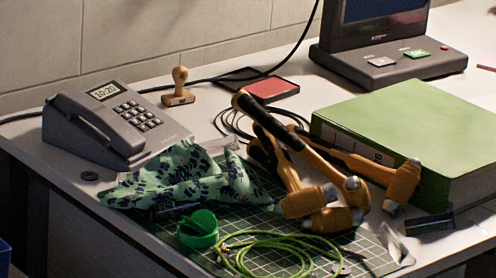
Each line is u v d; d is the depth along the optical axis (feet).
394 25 9.515
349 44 9.318
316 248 7.088
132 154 7.665
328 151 7.874
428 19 10.444
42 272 8.686
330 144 7.907
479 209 7.697
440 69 9.340
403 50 9.444
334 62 9.218
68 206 8.059
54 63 8.613
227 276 6.788
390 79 9.061
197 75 9.059
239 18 9.574
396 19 9.503
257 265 6.910
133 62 9.060
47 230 8.578
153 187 7.447
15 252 8.414
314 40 9.828
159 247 7.047
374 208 7.594
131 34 8.955
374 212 7.551
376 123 8.003
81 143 7.778
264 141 7.781
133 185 7.439
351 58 9.223
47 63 8.576
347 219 7.221
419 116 8.150
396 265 7.036
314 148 7.948
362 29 9.331
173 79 8.540
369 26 9.362
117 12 8.803
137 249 7.370
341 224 7.208
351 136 7.886
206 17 9.355
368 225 7.410
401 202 7.458
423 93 8.472
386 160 7.731
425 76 9.271
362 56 9.274
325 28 9.221
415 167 7.479
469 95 9.171
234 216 7.349
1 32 8.248
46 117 7.873
